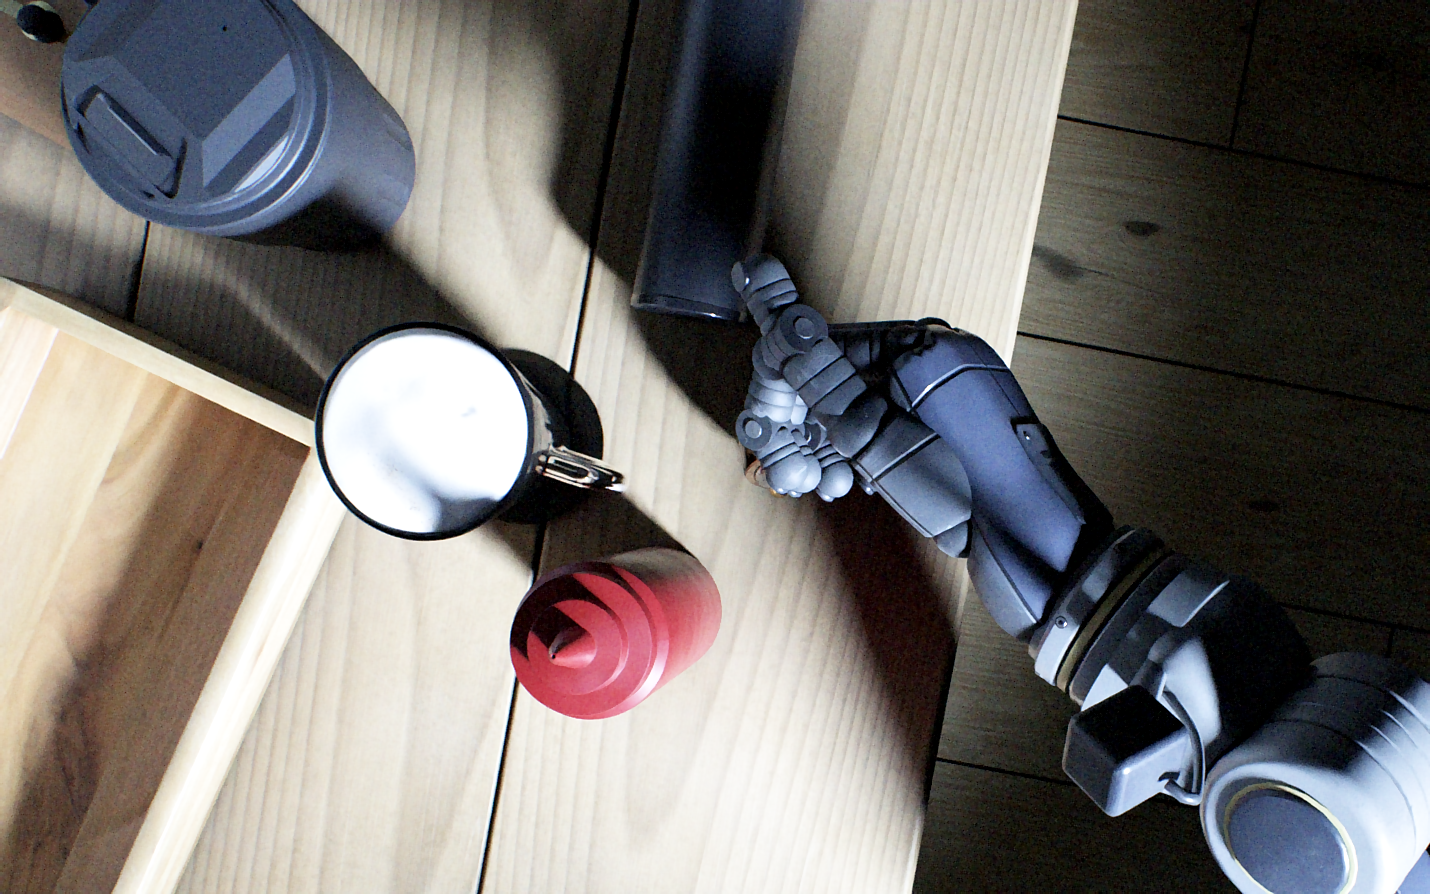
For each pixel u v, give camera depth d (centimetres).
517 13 74.4
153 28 58.9
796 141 74.8
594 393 75.1
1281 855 52.5
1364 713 52.9
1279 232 152.8
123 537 74.0
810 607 75.6
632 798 75.9
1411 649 154.6
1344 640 154.5
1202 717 53.0
